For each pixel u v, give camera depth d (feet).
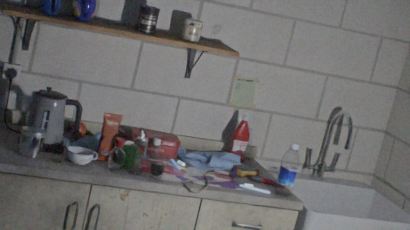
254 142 13.626
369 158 14.266
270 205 11.664
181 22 12.811
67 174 10.781
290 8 13.217
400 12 13.744
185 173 11.847
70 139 12.276
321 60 13.581
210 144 13.307
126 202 11.178
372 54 13.798
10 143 11.403
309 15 13.331
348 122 13.161
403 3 13.719
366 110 14.024
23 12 11.514
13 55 12.194
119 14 12.526
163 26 12.752
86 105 12.737
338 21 13.488
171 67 12.947
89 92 12.700
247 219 11.716
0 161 10.549
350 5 13.476
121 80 12.784
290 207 11.755
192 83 13.101
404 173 13.501
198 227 11.547
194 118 13.248
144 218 11.303
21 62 12.317
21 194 10.770
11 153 10.976
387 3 13.642
